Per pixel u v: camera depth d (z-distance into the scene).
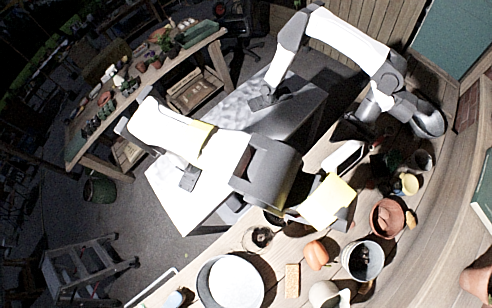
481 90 0.300
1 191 1.220
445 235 0.319
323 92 0.735
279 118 0.708
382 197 0.541
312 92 0.742
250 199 0.181
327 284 0.424
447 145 0.558
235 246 0.553
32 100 4.527
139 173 1.723
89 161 1.131
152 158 1.777
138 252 1.357
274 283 0.483
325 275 0.469
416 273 0.324
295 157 0.190
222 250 0.551
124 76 1.267
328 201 0.176
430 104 0.576
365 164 0.602
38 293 1.098
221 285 0.496
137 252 1.358
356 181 0.583
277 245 0.537
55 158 2.177
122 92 1.089
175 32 1.435
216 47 1.407
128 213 1.542
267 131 0.691
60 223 1.589
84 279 0.757
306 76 1.943
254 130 0.701
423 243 0.391
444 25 0.684
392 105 0.333
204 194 0.620
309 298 0.432
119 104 1.103
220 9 2.798
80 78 3.327
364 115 0.376
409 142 0.603
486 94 0.281
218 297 0.478
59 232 1.529
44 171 2.119
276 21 2.093
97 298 0.913
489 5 0.357
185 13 3.446
